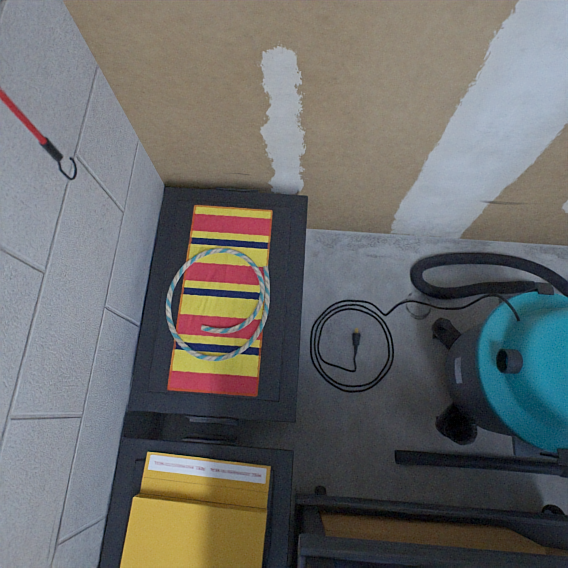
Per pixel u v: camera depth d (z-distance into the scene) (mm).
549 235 1209
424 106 751
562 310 786
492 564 572
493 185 980
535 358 751
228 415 814
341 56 660
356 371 1155
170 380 827
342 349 1174
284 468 785
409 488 1066
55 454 656
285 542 748
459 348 1003
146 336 862
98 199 744
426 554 587
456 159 894
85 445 752
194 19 616
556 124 770
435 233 1253
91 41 668
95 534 814
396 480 1071
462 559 577
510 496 1059
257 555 710
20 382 560
